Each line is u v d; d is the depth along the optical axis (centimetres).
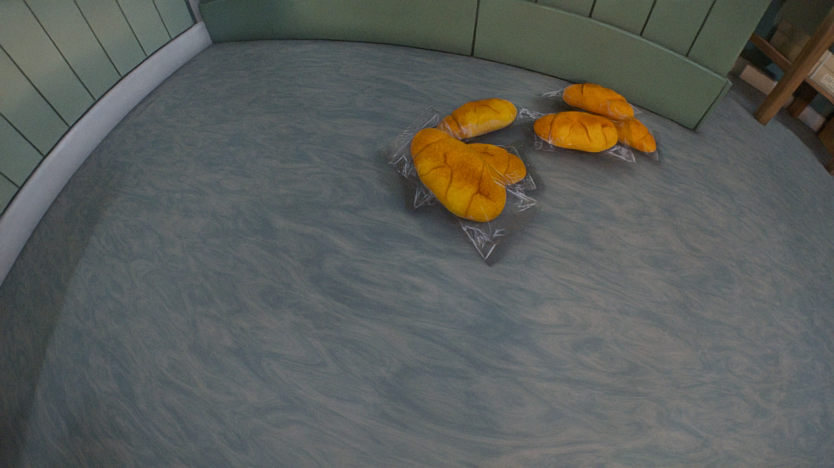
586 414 22.4
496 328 27.2
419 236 32.5
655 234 32.9
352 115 43.9
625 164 39.6
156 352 23.9
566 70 49.7
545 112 45.3
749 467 15.6
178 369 23.3
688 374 23.2
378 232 32.8
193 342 25.1
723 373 22.6
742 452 16.9
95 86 39.4
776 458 15.0
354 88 48.2
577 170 38.4
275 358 25.1
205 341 25.3
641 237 32.7
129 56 45.1
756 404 19.6
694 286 28.8
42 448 13.2
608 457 19.9
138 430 18.7
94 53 35.7
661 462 18.7
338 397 23.5
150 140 43.6
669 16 33.2
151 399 21.0
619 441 20.6
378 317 27.7
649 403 22.2
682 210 35.2
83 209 34.6
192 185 36.7
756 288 28.0
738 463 16.3
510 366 25.2
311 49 58.3
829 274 27.8
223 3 55.1
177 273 29.2
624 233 33.0
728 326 25.6
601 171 38.5
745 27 26.3
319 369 24.8
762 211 35.9
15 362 17.8
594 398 23.1
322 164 38.3
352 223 33.3
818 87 37.2
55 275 27.1
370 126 42.4
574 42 44.3
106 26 35.4
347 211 34.2
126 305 26.3
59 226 32.4
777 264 29.8
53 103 30.4
